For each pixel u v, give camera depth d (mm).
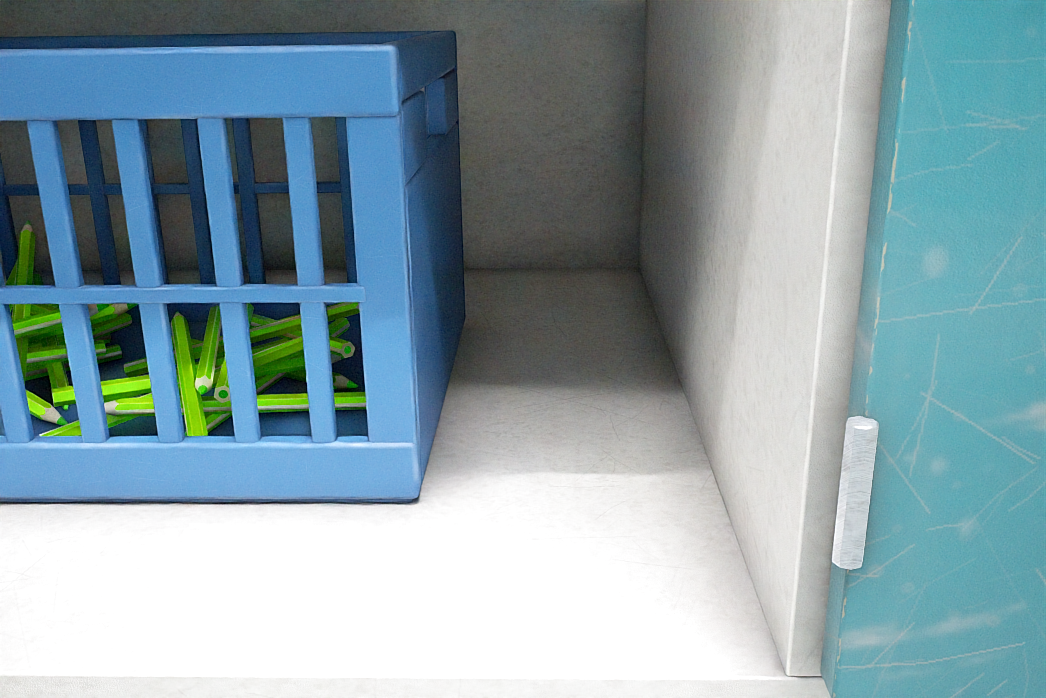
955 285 289
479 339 735
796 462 344
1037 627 327
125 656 378
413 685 366
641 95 881
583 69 875
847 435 303
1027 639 329
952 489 311
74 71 422
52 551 453
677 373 659
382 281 451
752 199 415
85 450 482
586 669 366
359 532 465
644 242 877
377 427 476
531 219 921
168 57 419
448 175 636
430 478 518
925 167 278
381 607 406
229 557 445
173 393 473
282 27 870
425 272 514
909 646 331
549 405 611
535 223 922
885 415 303
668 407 605
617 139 894
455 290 681
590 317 784
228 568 437
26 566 441
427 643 383
